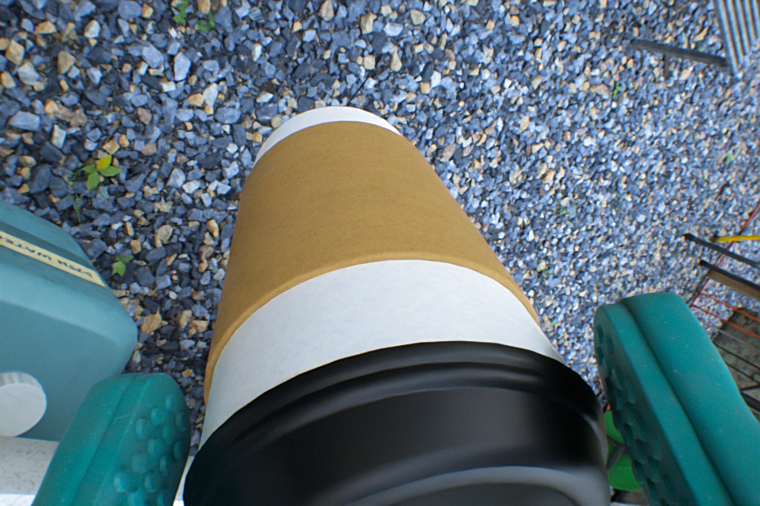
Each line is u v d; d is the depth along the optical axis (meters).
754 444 0.062
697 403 0.067
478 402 0.074
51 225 0.908
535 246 1.894
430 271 0.092
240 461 0.077
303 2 1.049
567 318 2.270
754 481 0.058
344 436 0.071
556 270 2.051
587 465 0.079
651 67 1.879
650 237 2.431
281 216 0.111
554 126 1.682
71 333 0.704
